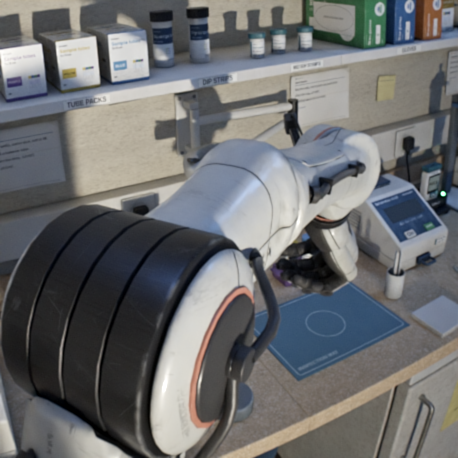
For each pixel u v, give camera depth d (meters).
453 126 1.430
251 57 1.109
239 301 0.212
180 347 0.184
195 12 1.060
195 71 1.026
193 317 0.190
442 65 1.578
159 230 0.226
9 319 0.216
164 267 0.200
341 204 0.548
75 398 0.198
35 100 0.906
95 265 0.212
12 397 0.916
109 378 0.186
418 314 1.008
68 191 1.228
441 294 1.074
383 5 1.115
